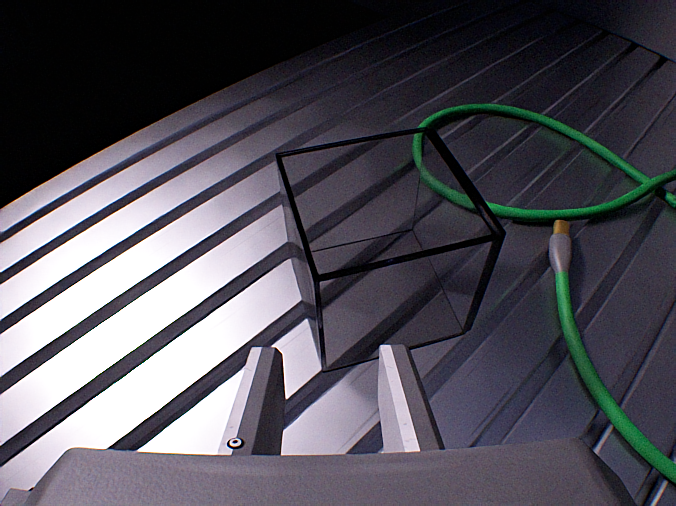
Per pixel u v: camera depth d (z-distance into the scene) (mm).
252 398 111
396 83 406
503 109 367
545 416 212
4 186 1524
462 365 232
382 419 133
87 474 69
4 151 1666
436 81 408
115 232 295
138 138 362
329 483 70
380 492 68
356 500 67
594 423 219
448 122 366
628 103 392
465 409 216
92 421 213
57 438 206
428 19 508
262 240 288
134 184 325
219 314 254
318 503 66
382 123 365
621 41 483
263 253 281
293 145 356
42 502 63
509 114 368
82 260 280
